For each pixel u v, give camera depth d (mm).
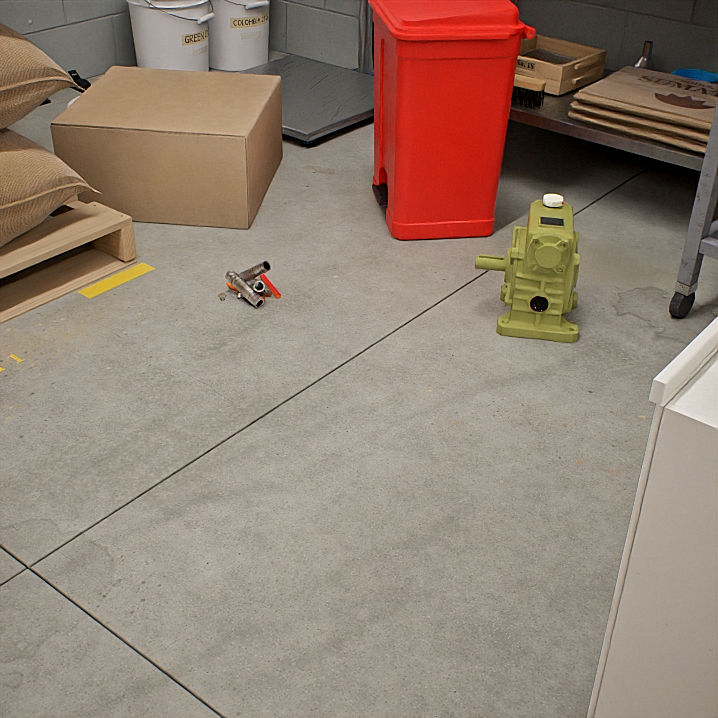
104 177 2603
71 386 2011
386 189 2731
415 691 1401
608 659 929
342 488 1766
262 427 1911
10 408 1943
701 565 812
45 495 1731
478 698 1394
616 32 3115
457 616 1520
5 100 2051
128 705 1370
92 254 2465
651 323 2280
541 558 1630
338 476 1794
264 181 2790
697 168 2532
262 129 2701
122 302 2301
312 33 3895
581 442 1896
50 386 2009
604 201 2856
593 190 2921
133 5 3456
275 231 2637
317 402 1985
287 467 1811
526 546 1653
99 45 3676
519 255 2143
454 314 2292
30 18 3415
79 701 1373
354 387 2033
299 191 2862
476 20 2315
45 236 2301
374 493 1757
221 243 2570
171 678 1419
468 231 2616
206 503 1724
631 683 923
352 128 3311
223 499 1733
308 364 2101
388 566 1606
